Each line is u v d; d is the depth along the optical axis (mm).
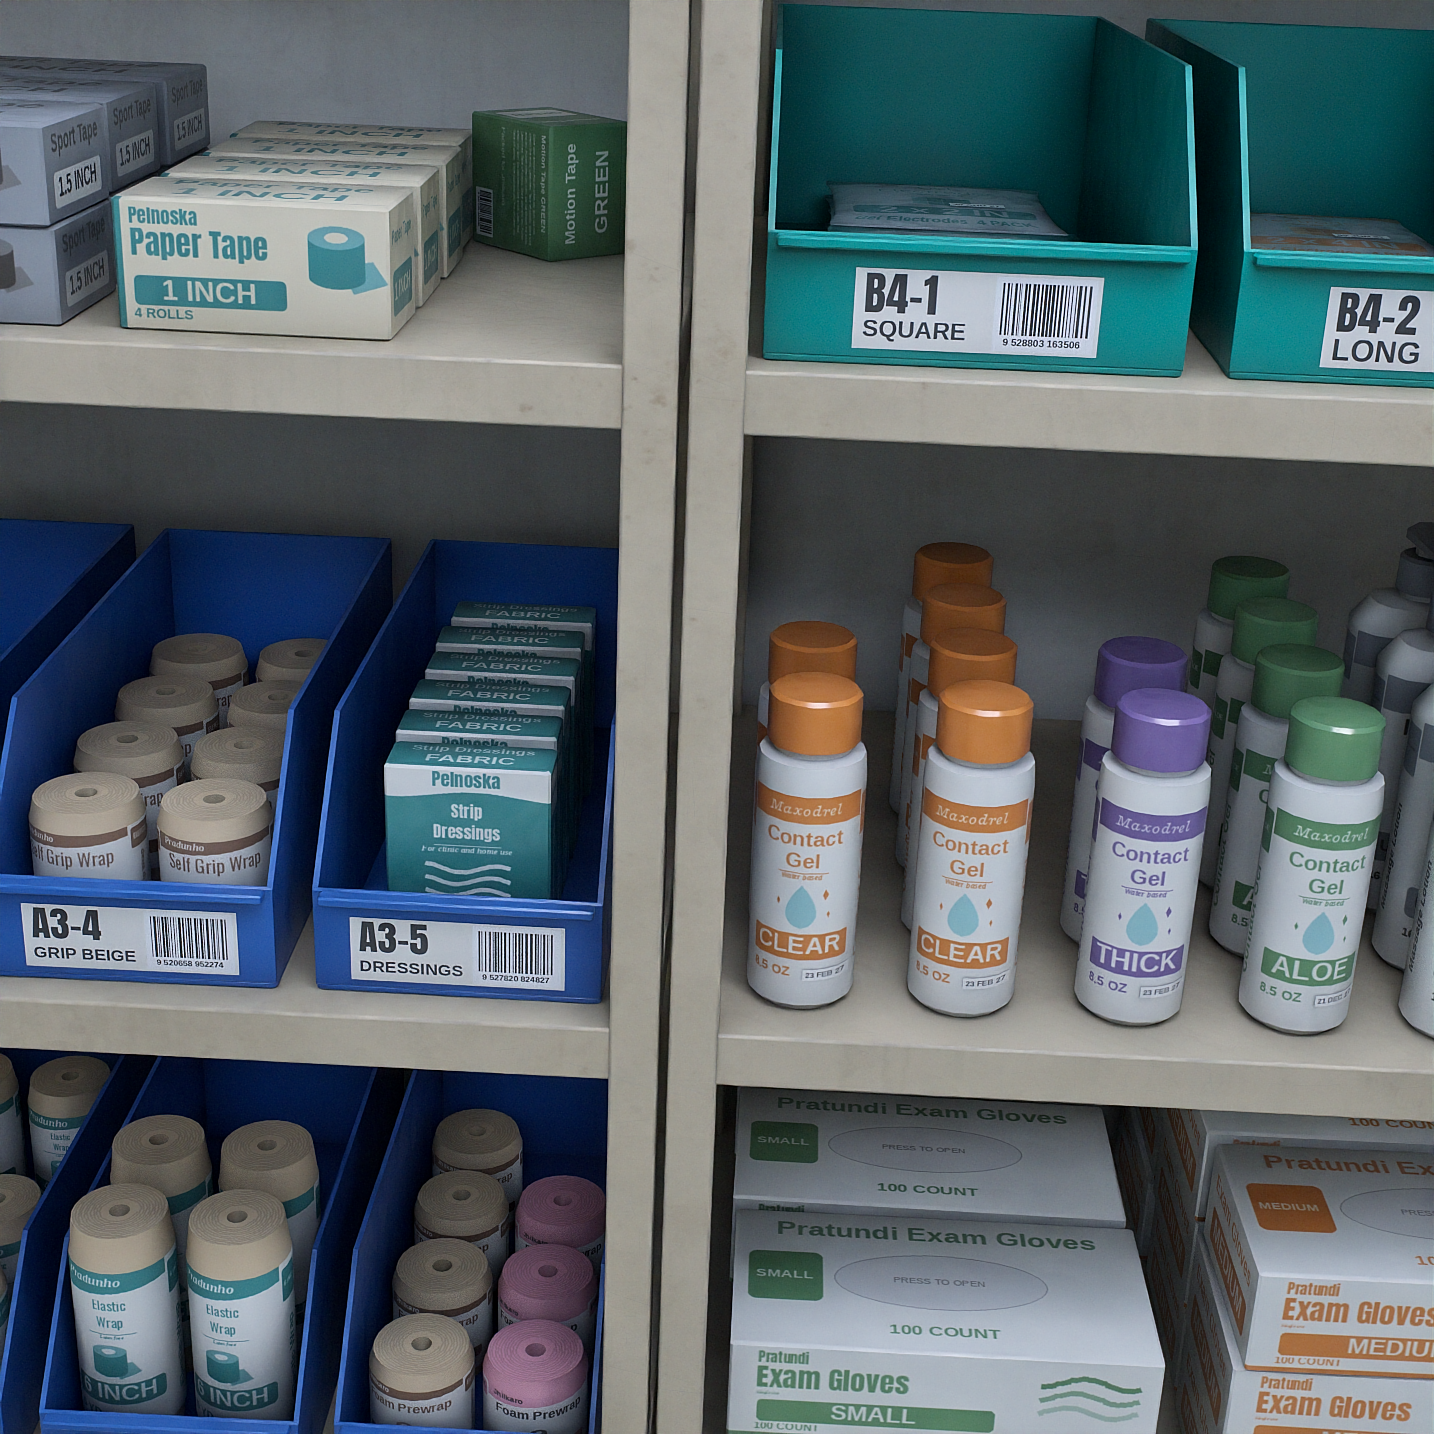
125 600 1287
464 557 1377
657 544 967
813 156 1270
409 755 1080
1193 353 1003
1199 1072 1064
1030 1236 1268
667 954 1179
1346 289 937
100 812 1090
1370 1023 1101
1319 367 952
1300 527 1444
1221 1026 1092
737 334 929
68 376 950
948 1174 1324
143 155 1086
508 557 1376
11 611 1405
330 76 1355
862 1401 1180
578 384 942
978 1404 1178
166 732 1188
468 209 1196
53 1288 1290
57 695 1168
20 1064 1539
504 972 1084
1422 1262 1152
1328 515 1440
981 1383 1173
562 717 1150
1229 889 1152
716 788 1012
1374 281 936
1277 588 1240
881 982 1122
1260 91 1249
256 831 1100
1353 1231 1175
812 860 1055
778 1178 1313
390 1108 1475
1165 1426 1308
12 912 1079
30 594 1400
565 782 1174
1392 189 1267
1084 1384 1170
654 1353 1354
